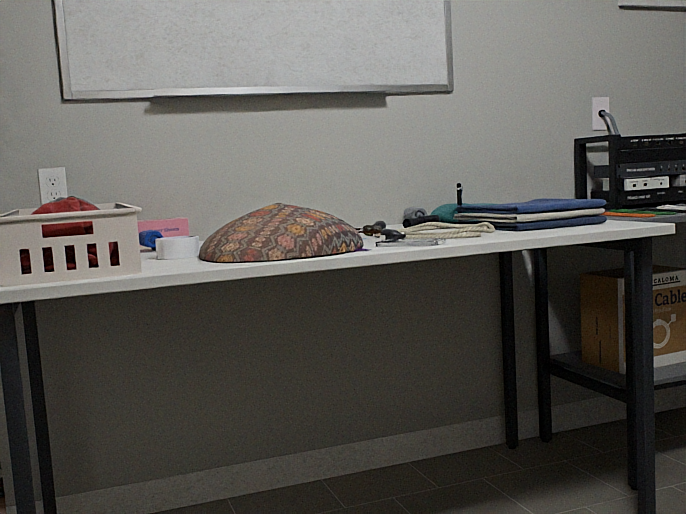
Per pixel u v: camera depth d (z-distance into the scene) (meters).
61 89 2.067
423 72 2.412
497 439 2.632
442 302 2.518
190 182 2.205
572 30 2.597
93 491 2.184
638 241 1.888
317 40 2.286
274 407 2.351
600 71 2.650
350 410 2.439
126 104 2.127
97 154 2.113
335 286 2.385
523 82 2.550
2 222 1.386
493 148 2.533
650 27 2.705
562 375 2.488
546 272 2.557
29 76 2.037
